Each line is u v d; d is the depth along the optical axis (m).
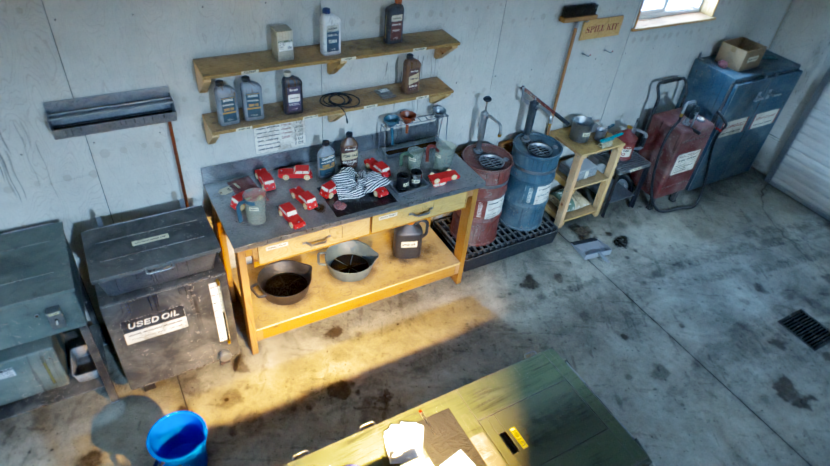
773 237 4.962
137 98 2.814
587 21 3.890
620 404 3.501
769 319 4.188
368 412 3.294
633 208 5.091
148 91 2.820
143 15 2.613
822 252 4.866
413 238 3.867
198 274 2.968
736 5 4.751
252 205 2.962
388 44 3.202
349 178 3.374
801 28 5.105
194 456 2.789
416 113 3.754
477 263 4.261
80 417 3.103
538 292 4.171
